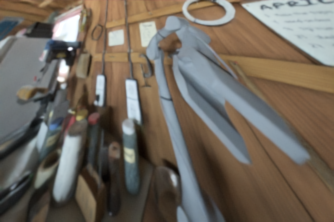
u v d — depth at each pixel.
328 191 0.390
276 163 0.421
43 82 1.123
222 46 0.550
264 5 0.541
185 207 0.317
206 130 0.495
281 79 0.442
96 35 1.226
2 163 0.670
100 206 0.438
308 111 0.421
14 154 0.697
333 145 0.398
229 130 0.163
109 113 0.756
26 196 0.520
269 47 0.488
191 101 0.170
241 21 0.554
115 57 0.891
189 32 0.327
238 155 0.152
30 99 0.795
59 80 1.227
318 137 0.407
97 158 0.585
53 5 2.466
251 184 0.432
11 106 0.951
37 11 2.746
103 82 0.848
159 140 0.565
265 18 0.522
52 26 1.418
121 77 0.801
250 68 0.476
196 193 0.307
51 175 0.544
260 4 0.549
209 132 0.490
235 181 0.445
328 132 0.404
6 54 1.003
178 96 0.571
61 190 0.484
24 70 1.044
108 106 0.778
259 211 0.421
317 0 0.492
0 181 0.595
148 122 0.609
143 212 0.447
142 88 0.683
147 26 0.845
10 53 1.011
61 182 0.490
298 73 0.435
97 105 0.807
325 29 0.459
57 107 0.751
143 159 0.575
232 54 0.524
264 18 0.524
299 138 0.390
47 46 1.000
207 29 0.608
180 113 0.548
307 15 0.484
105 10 1.344
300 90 0.435
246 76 0.456
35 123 0.826
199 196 0.319
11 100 0.956
